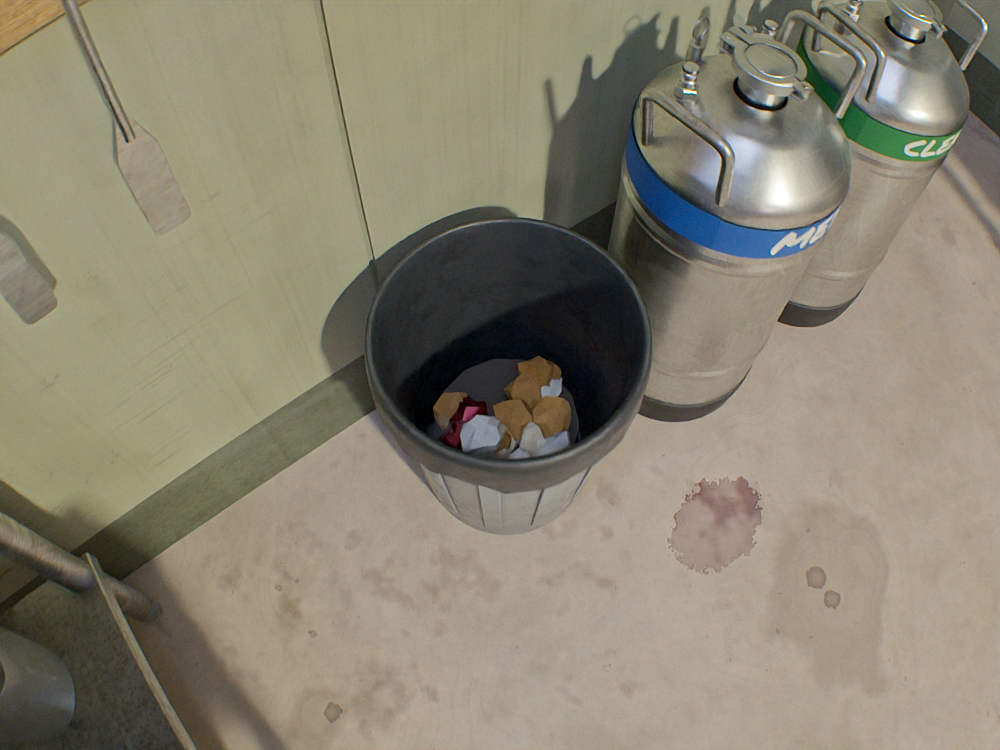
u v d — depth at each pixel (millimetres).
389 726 930
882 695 945
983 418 1147
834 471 1103
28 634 748
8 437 641
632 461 1107
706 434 1128
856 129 826
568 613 1006
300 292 811
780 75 653
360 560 1033
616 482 1092
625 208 842
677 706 948
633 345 814
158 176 500
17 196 470
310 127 637
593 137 946
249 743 908
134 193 495
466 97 739
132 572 1007
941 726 917
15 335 564
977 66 1423
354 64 611
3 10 341
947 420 1145
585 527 1062
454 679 963
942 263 1295
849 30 790
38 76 412
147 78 482
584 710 946
